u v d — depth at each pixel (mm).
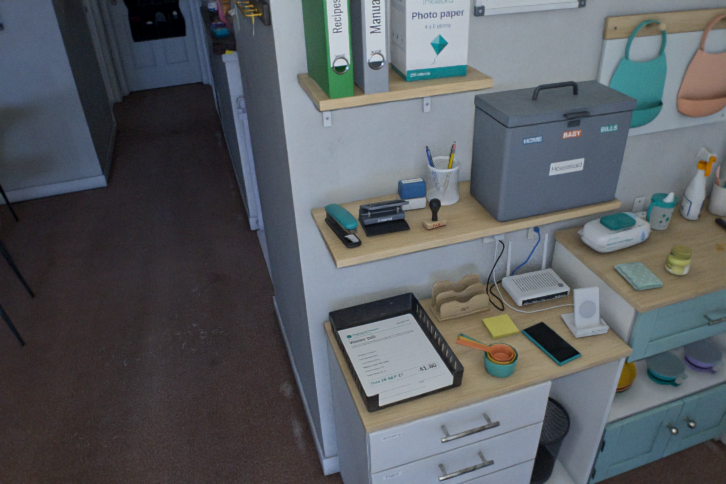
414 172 1457
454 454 1434
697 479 1884
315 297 1567
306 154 1340
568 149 1269
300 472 1989
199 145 4618
